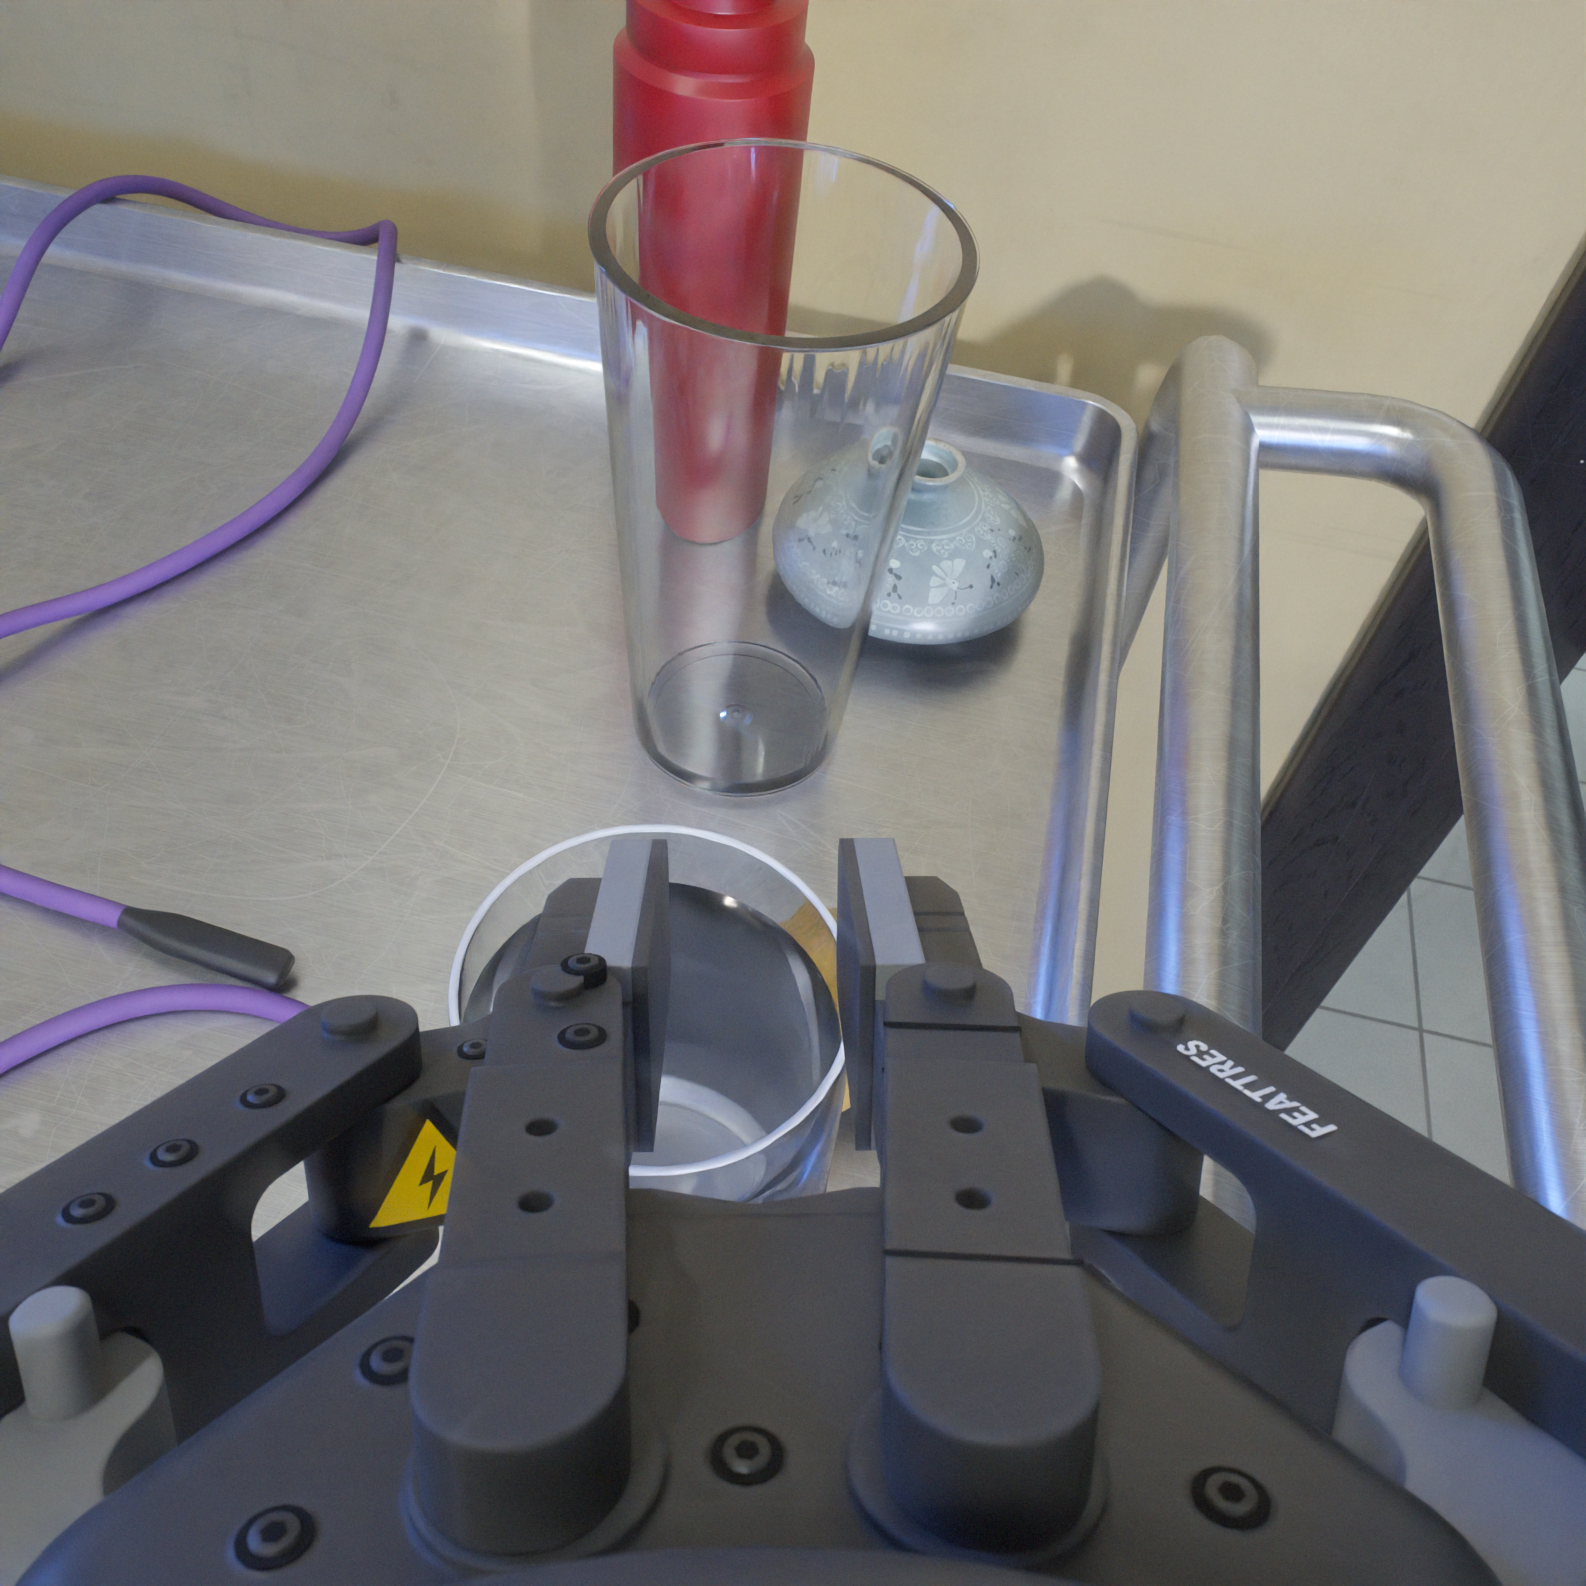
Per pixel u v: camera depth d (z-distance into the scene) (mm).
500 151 557
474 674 442
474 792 413
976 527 451
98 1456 92
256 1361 117
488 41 525
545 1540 76
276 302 556
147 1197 106
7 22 561
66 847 390
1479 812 329
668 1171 198
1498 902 310
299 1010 356
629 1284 98
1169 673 362
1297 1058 1398
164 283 559
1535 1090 279
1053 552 502
